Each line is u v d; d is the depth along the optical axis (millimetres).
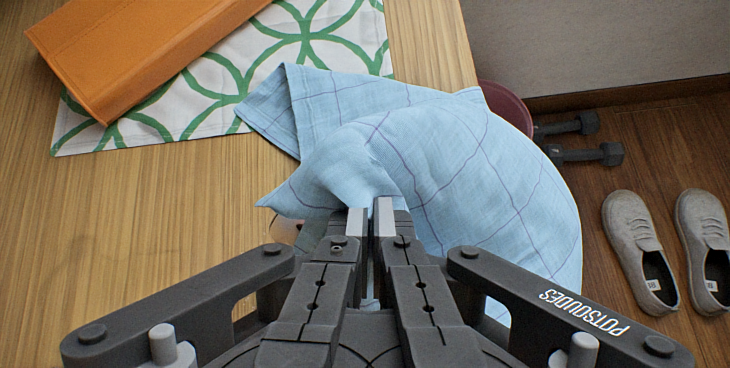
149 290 265
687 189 1003
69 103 321
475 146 209
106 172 298
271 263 123
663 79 1049
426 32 319
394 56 313
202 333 108
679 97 1114
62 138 310
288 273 126
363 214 156
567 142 1101
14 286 273
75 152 305
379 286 137
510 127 258
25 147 311
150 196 289
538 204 238
